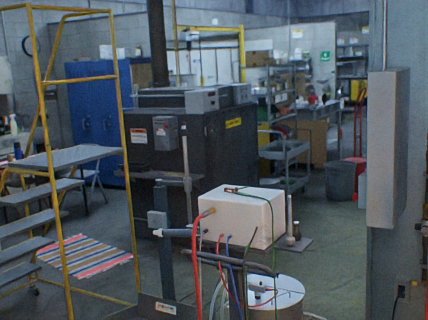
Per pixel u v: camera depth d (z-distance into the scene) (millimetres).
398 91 1948
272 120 6750
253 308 2280
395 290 2404
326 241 4682
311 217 5378
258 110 6737
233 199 2070
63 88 7719
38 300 3848
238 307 2129
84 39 7260
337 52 15862
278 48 12350
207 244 2157
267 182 5506
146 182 4843
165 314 3093
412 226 2347
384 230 2423
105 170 7001
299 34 11986
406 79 2079
